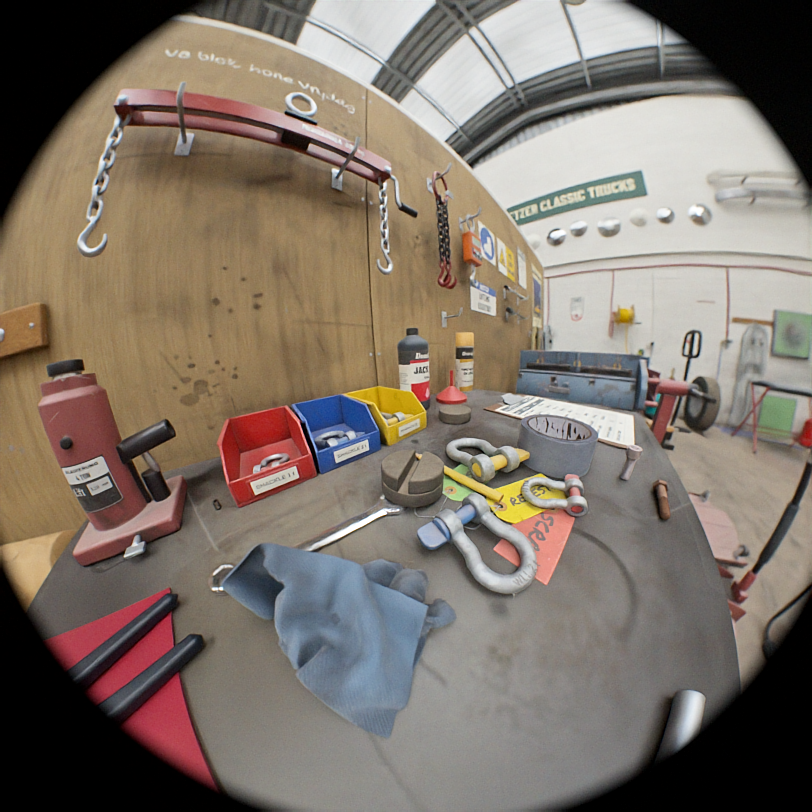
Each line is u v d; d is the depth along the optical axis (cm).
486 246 85.2
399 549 14.2
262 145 21.7
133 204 11.4
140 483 12.0
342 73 22.7
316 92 22.2
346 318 44.1
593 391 86.7
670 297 164.9
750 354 86.5
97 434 8.1
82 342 11.1
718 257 95.7
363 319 47.2
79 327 10.3
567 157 193.8
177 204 16.6
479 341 90.8
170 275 19.6
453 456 25.6
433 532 14.0
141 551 7.9
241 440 28.8
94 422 7.9
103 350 14.0
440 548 14.0
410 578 10.1
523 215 289.4
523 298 120.5
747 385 94.8
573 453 19.2
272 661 5.4
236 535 13.9
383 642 6.2
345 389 46.9
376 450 30.6
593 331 263.3
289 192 28.9
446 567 12.4
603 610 6.7
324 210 34.9
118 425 16.6
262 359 33.3
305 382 39.9
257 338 32.0
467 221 63.6
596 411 39.3
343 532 15.2
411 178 48.4
